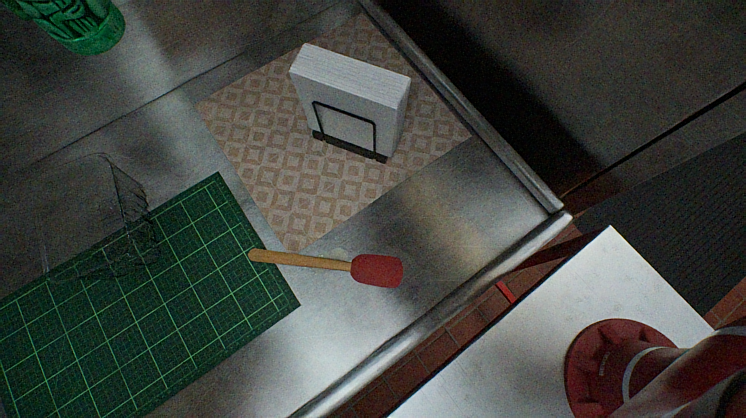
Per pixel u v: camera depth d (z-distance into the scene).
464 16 0.623
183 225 0.603
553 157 0.636
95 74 0.579
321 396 0.501
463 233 0.603
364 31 0.740
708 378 0.239
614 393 0.474
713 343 0.266
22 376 0.528
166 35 0.597
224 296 0.565
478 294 0.544
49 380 0.526
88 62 0.557
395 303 0.565
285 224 0.606
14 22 0.462
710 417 0.118
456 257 0.589
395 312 0.561
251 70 0.709
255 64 0.714
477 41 0.631
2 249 0.591
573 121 0.550
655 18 0.376
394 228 0.605
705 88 0.374
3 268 0.581
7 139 0.578
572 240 0.719
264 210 0.613
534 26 0.511
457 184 0.631
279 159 0.643
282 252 0.582
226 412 0.516
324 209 0.614
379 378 1.315
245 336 0.546
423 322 0.529
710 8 0.333
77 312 0.557
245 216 0.608
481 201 0.621
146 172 0.637
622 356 0.492
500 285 1.227
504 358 0.548
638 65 0.419
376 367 0.508
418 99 0.687
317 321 0.556
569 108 0.542
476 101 0.738
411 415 0.523
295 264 0.575
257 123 0.668
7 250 0.591
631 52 0.417
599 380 0.505
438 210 0.616
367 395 1.297
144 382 0.525
